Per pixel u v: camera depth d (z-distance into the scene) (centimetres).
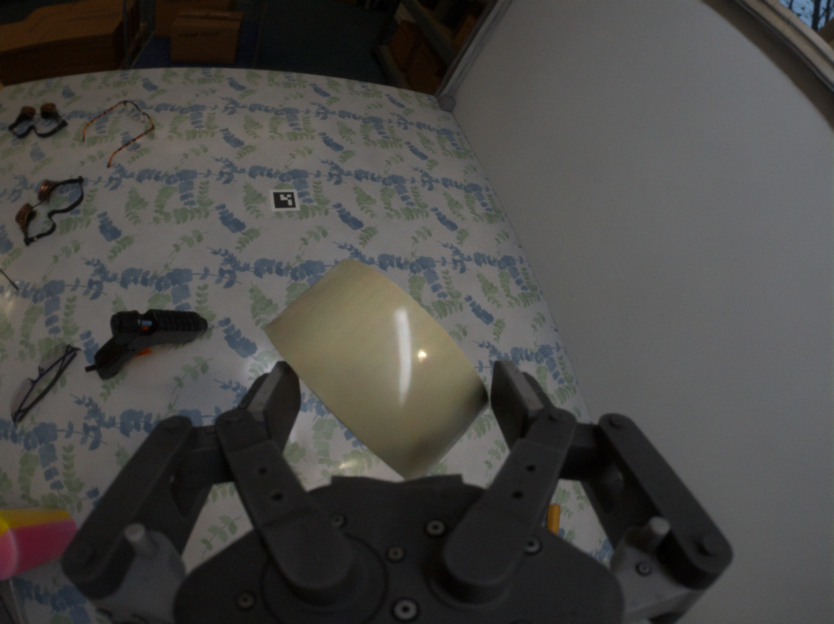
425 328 12.2
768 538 31.9
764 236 36.0
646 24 44.5
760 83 31.0
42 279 36.3
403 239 68.3
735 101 35.5
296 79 79.3
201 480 8.6
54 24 92.5
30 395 29.9
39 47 86.3
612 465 8.9
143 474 6.5
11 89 42.1
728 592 35.4
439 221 74.7
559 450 7.7
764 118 32.2
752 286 38.5
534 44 68.5
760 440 36.6
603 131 58.6
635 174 54.5
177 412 39.4
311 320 12.6
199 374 42.8
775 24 23.6
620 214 58.6
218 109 64.6
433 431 12.4
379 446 11.3
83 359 35.8
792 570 26.3
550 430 9.1
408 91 96.6
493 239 79.4
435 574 5.1
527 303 74.6
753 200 36.7
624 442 8.3
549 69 66.7
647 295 55.5
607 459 8.9
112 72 56.9
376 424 11.3
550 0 61.1
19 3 123.3
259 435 8.6
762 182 34.9
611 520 7.7
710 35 35.3
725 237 41.7
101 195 45.9
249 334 48.4
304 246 58.6
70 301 37.6
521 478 6.8
